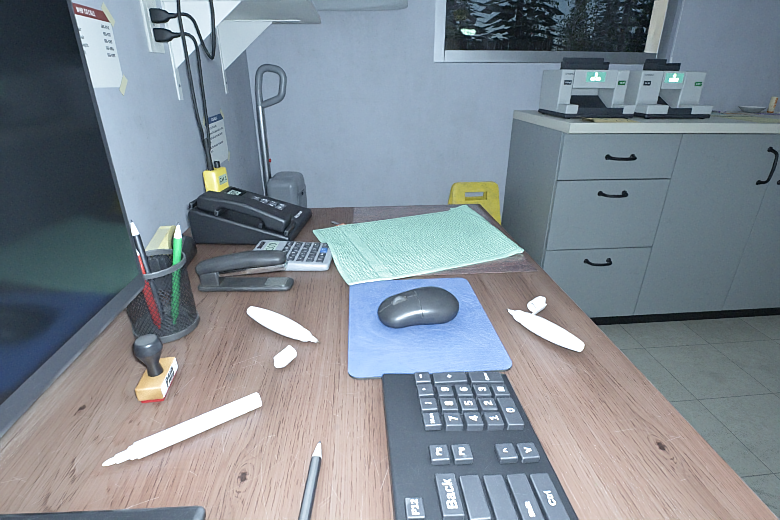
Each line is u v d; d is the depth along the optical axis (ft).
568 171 4.854
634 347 5.605
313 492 1.054
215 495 1.070
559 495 1.023
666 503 1.039
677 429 1.260
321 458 1.157
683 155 4.878
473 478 1.025
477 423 1.198
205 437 1.246
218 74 4.431
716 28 5.912
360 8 5.215
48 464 1.149
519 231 6.120
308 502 1.024
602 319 6.070
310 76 5.791
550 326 1.657
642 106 5.048
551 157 5.013
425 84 5.950
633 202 5.082
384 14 5.543
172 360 1.484
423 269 2.294
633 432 1.253
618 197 4.880
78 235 0.946
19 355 0.765
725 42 6.001
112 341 1.699
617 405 1.358
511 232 6.448
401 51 5.747
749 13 5.856
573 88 5.384
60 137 0.894
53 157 0.872
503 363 1.545
